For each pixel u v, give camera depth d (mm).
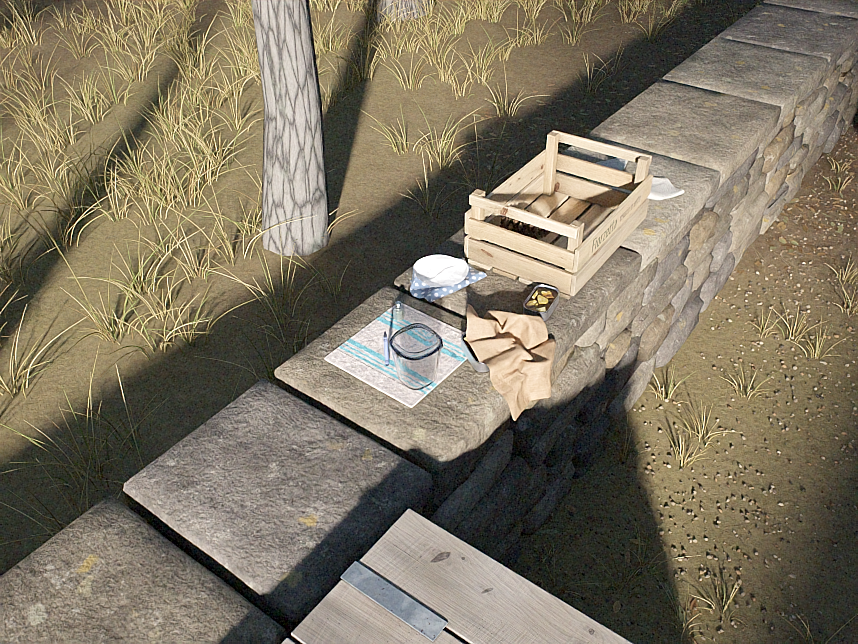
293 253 3299
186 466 1461
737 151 2417
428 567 1189
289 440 1508
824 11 3453
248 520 1363
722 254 2832
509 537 2043
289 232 3228
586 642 1091
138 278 3120
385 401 1587
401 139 4020
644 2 5775
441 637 1100
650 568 2085
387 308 1827
